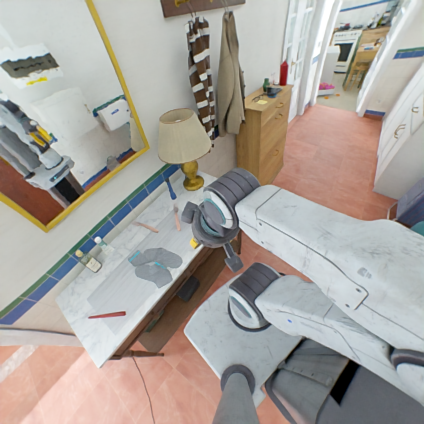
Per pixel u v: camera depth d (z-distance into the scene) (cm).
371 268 10.9
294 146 272.5
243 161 186.4
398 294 10.0
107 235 104.7
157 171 116.9
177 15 79.0
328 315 19.3
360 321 14.0
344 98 371.4
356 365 34.4
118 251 101.7
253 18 123.0
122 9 63.8
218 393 112.6
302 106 320.6
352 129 288.8
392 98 271.6
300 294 26.7
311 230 15.7
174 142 90.8
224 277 166.8
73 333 108.3
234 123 133.1
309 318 22.0
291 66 231.9
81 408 115.7
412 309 9.7
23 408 120.4
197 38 81.4
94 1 57.5
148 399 114.5
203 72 92.8
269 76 178.3
